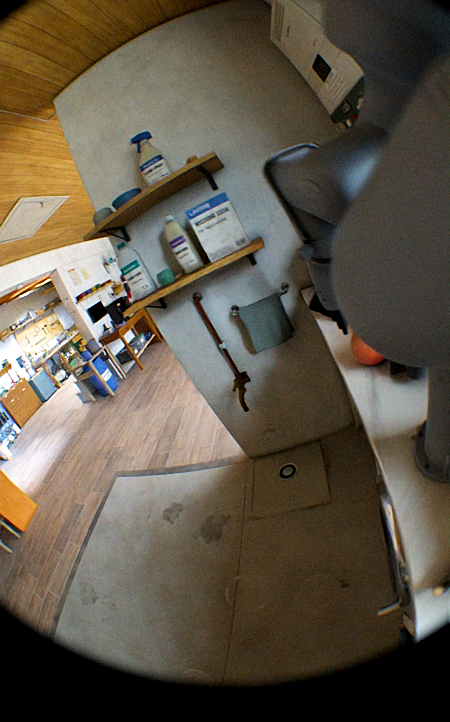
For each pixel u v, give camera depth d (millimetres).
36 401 4825
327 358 1122
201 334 1129
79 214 2803
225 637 316
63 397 4649
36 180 1393
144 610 485
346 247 115
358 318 129
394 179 62
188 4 443
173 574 745
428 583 63
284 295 1035
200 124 805
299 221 276
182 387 2730
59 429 3111
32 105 640
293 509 961
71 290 3520
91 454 2149
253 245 780
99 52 575
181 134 825
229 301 1064
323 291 356
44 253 3113
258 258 991
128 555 899
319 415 1249
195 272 850
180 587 655
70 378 6016
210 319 1099
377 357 411
